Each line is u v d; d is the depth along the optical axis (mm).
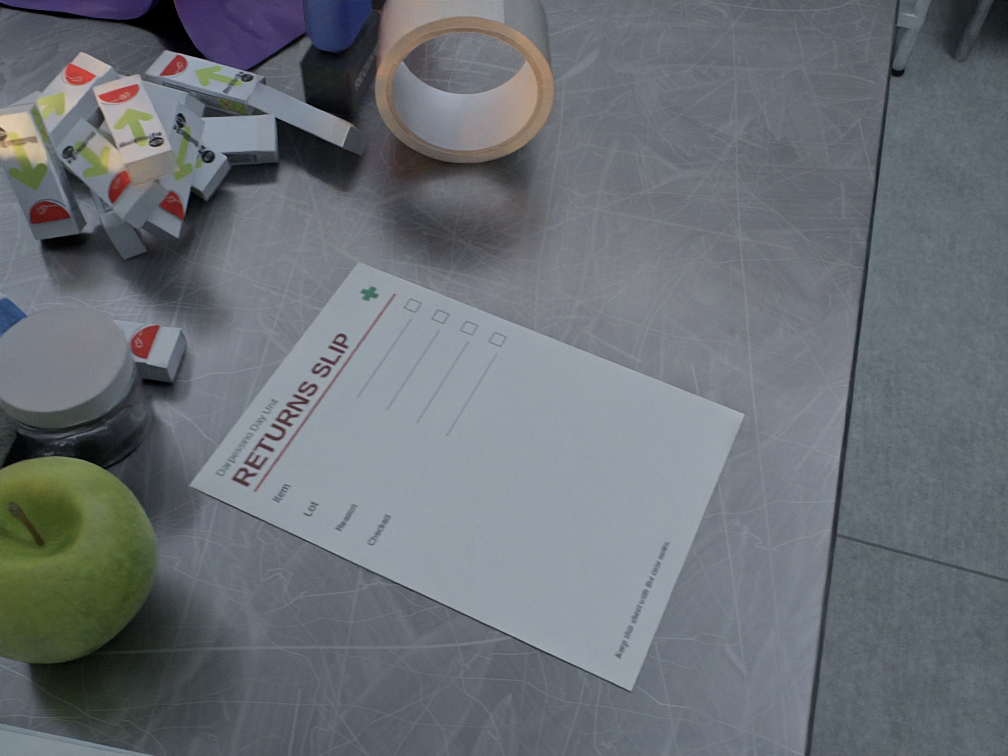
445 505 462
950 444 1649
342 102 597
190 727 402
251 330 515
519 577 444
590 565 448
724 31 672
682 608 440
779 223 574
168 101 531
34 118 505
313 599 435
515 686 417
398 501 462
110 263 536
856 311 540
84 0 655
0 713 402
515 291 537
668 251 558
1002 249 1902
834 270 555
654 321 530
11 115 500
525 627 431
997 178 2011
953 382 1721
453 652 424
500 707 412
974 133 2085
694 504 468
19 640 367
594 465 477
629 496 469
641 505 466
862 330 1776
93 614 372
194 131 542
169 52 615
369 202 569
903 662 1436
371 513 458
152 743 398
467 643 427
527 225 564
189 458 471
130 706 406
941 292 1834
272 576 440
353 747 401
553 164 593
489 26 519
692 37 666
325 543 449
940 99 2141
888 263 1869
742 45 664
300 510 457
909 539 1548
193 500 459
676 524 462
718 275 550
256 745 400
